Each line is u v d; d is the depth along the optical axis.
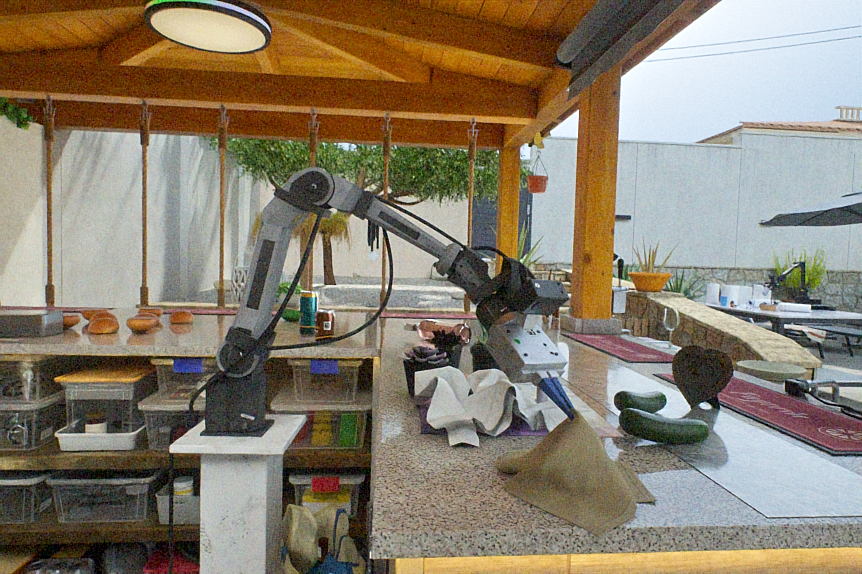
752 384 1.393
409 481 0.737
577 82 2.344
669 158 10.908
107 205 4.625
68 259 4.075
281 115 3.890
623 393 1.046
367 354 1.806
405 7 2.766
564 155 10.702
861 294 11.135
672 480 0.766
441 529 0.609
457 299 7.035
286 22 2.897
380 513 0.643
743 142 11.038
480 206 10.556
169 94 2.952
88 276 4.355
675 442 0.905
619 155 10.807
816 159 11.206
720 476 0.783
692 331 5.052
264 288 0.837
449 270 0.851
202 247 7.048
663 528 0.628
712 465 0.825
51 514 1.878
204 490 0.825
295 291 5.366
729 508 0.682
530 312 0.789
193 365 1.817
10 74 2.872
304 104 3.021
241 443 0.804
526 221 10.665
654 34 1.996
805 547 0.647
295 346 0.829
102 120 3.778
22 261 3.559
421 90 3.078
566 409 0.734
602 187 2.345
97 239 4.478
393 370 1.461
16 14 2.596
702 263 11.088
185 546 1.954
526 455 0.748
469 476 0.760
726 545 0.637
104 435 1.800
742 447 0.912
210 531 0.828
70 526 1.800
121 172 4.855
